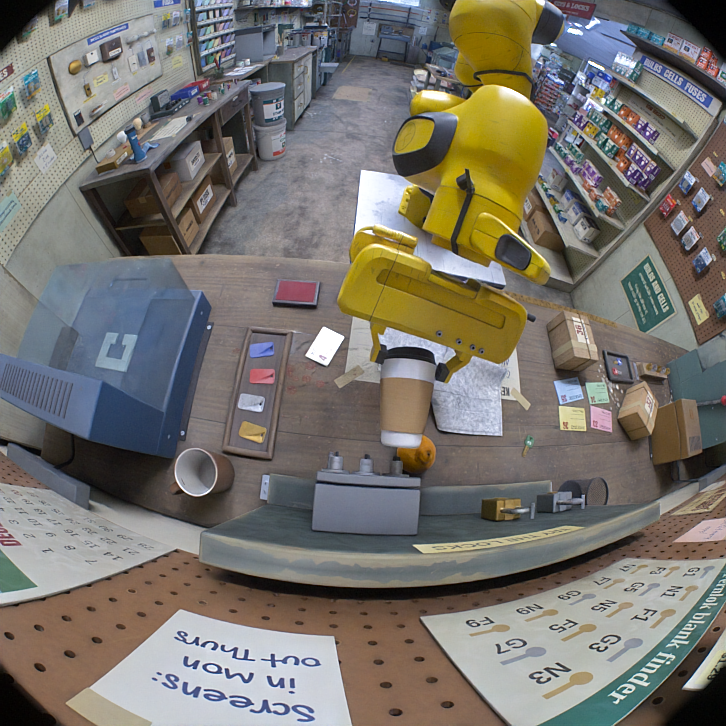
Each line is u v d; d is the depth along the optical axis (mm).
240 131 1911
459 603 193
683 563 100
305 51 1995
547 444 558
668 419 527
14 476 178
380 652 121
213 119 1247
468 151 196
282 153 2271
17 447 246
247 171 2180
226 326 586
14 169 353
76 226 909
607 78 3805
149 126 1032
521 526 300
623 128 1012
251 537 211
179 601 137
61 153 590
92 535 172
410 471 475
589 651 68
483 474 523
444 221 226
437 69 2137
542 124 165
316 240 1890
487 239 210
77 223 909
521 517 374
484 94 172
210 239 1826
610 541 209
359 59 4793
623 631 69
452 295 270
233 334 581
